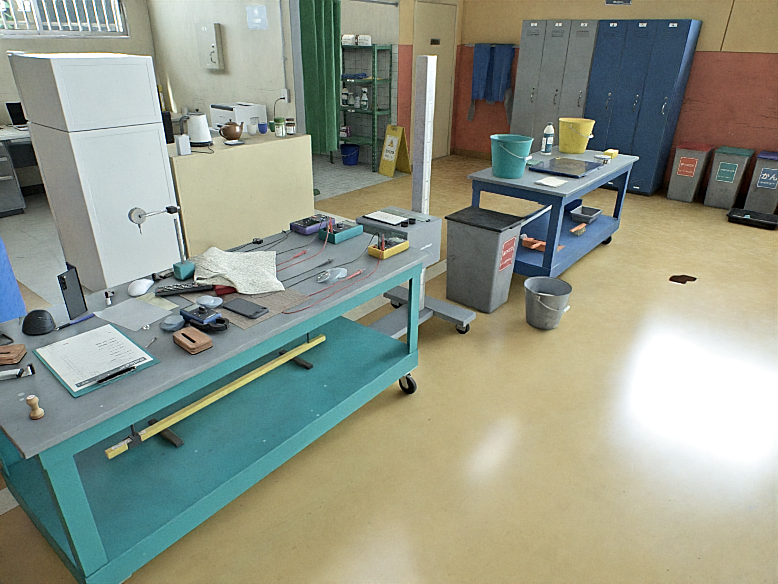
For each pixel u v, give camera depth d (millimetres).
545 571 1726
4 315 2434
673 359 2897
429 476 2091
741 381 2720
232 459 1832
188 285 1892
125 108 3033
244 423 2003
